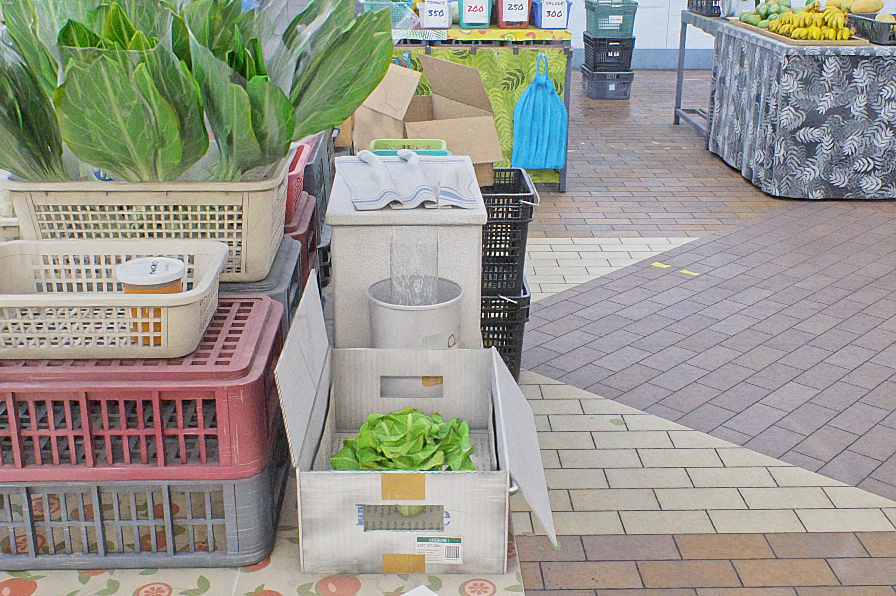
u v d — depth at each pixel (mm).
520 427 1383
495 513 1201
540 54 6034
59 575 1218
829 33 6104
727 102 7146
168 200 1452
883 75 6086
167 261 1249
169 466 1191
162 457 1185
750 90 6651
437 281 1690
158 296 1157
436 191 1837
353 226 1726
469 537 1211
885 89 6109
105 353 1192
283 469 1403
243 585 1203
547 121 6128
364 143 3725
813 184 6255
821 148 6191
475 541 1212
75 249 1347
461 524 1205
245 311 1362
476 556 1219
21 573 1221
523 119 6128
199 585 1202
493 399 1466
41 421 1323
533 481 1279
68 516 1338
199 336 1227
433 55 6131
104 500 1375
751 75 6637
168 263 1242
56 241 1347
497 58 6148
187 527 1316
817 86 6097
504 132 6293
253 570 1231
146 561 1228
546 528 1210
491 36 6114
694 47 11690
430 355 1522
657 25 11600
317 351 1417
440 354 1521
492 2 6411
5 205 1762
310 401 1318
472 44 6138
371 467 1253
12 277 1346
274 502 1324
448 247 1742
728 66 7132
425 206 1735
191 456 1231
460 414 1553
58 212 1455
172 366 1184
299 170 1775
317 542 1212
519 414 1427
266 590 1194
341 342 1789
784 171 6259
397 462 1272
